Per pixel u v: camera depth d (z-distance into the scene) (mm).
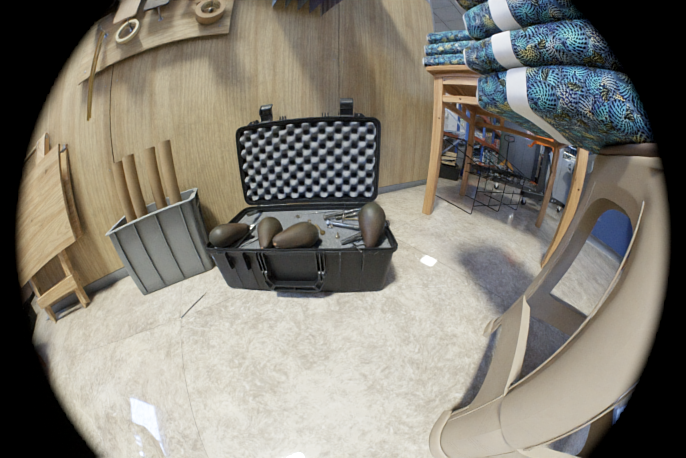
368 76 793
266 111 514
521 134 772
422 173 1479
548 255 467
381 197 1189
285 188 636
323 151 574
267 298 462
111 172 289
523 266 534
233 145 601
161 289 433
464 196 1328
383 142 1070
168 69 277
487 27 100
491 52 128
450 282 505
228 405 210
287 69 566
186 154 494
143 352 231
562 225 391
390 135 1080
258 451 147
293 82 613
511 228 835
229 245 430
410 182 1415
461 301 436
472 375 255
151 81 255
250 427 184
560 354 69
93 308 237
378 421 212
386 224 480
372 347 347
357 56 695
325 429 201
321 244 456
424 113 1190
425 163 1451
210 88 432
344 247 445
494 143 3205
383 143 1073
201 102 439
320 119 518
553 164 639
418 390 255
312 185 635
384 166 1163
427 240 720
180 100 381
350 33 596
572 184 317
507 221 923
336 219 570
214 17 219
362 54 701
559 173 1462
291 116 689
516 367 136
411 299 460
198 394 208
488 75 171
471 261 588
